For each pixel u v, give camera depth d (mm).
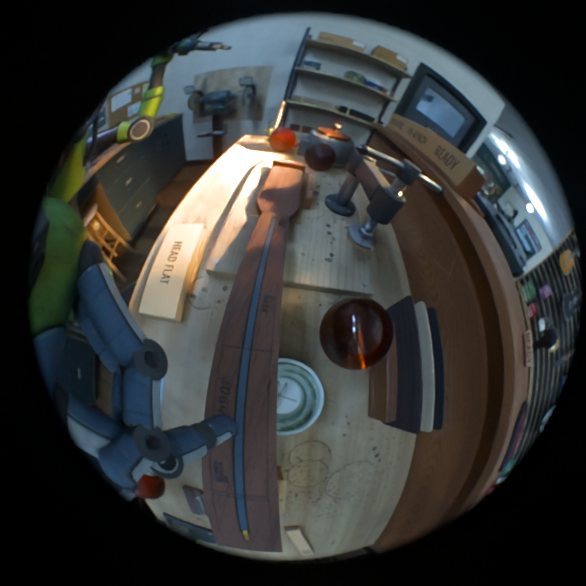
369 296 271
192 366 177
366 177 213
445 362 194
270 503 50
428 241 268
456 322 191
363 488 131
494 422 64
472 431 91
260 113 1170
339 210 322
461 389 146
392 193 169
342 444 171
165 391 150
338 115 1189
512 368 68
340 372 218
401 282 315
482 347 135
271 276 181
